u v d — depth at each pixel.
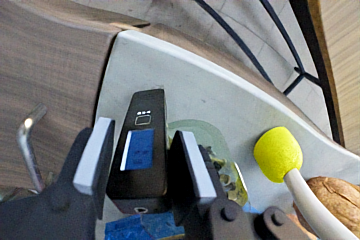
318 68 0.276
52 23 0.086
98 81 0.120
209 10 0.738
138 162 0.066
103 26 0.108
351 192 0.191
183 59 0.112
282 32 0.800
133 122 0.088
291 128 0.159
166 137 0.081
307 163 0.214
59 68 0.107
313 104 1.314
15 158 0.161
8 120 0.127
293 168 0.121
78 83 0.117
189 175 0.051
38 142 0.148
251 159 0.180
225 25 0.790
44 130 0.139
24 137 0.098
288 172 0.122
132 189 0.053
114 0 0.756
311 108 1.343
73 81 0.115
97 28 0.097
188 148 0.063
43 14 0.083
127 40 0.100
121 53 0.105
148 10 0.828
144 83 0.119
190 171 0.052
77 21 0.097
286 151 0.125
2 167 0.170
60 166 0.173
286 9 0.815
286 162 0.121
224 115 0.141
